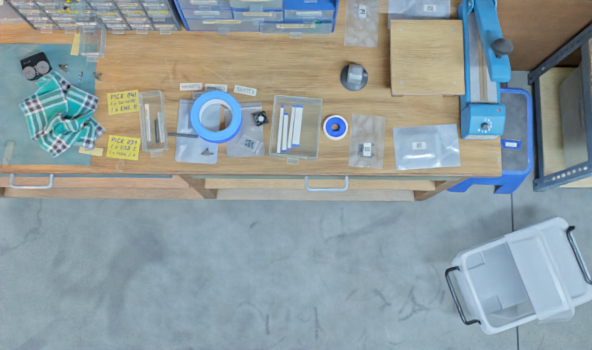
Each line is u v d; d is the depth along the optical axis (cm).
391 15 156.3
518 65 229.4
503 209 229.3
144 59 154.9
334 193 223.4
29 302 225.2
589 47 189.2
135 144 151.8
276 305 224.7
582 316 223.7
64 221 229.3
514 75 236.6
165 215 229.5
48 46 155.3
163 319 224.1
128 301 225.1
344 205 229.8
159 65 154.7
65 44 155.4
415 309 224.3
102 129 152.3
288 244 227.8
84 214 229.7
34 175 163.0
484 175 150.5
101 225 229.1
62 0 139.4
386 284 225.6
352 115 152.6
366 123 152.3
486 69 147.8
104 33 155.9
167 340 223.1
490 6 145.8
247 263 226.9
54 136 149.9
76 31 156.1
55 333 223.6
